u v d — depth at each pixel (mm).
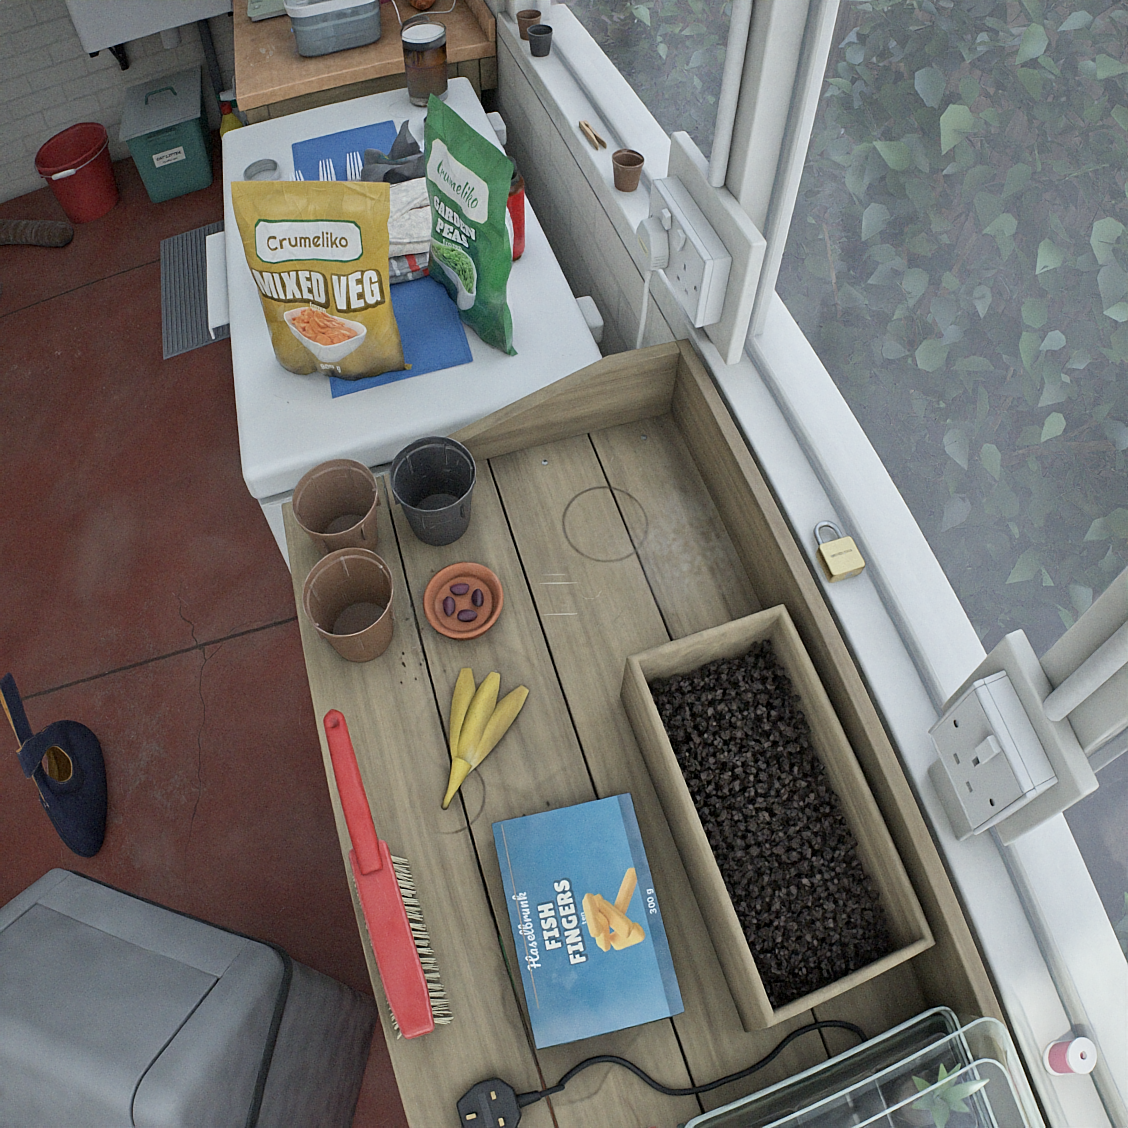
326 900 1553
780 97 700
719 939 695
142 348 2272
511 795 791
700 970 712
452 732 813
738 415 911
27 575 1894
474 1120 627
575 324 1108
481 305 1027
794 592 802
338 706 831
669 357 937
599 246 1219
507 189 873
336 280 907
